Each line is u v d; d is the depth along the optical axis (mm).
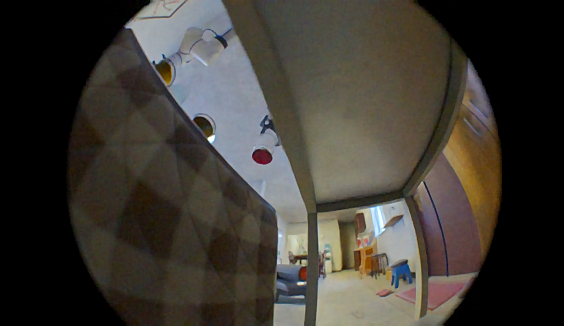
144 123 109
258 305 220
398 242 1372
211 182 237
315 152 292
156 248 102
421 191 933
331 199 462
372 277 1659
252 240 314
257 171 3514
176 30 521
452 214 413
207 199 219
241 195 323
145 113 108
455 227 345
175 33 565
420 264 204
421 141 214
